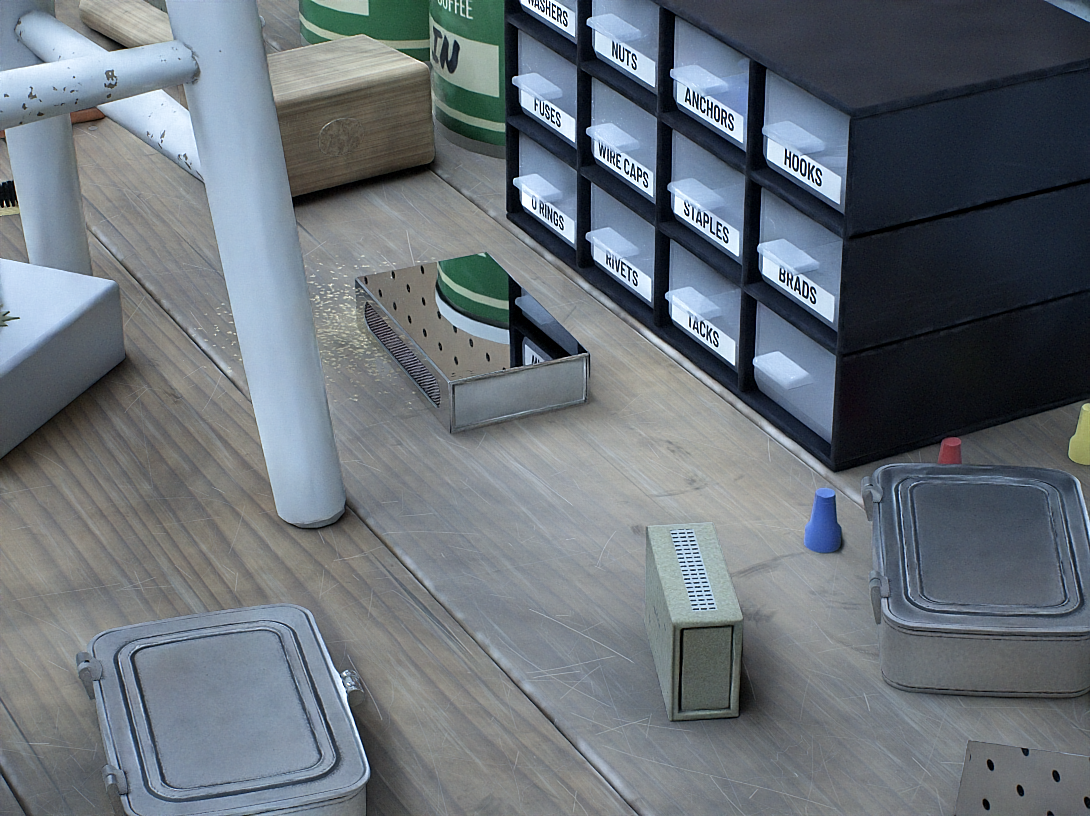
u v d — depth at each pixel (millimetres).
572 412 1163
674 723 955
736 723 954
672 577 960
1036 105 1081
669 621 940
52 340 1144
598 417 1159
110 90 965
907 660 964
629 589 1035
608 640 1003
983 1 1147
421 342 1166
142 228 1337
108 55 967
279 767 880
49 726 954
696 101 1152
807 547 1061
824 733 949
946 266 1095
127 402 1172
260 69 990
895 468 1057
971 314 1114
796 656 993
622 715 959
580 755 938
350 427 1152
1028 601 969
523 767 931
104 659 937
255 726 900
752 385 1171
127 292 1272
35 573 1046
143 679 925
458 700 968
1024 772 883
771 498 1097
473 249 1314
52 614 1019
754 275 1144
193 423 1155
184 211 1356
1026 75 1071
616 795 917
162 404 1171
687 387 1184
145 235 1330
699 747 941
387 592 1033
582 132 1250
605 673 983
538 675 982
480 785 922
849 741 944
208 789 868
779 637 1004
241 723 902
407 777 926
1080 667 961
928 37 1107
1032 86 1076
